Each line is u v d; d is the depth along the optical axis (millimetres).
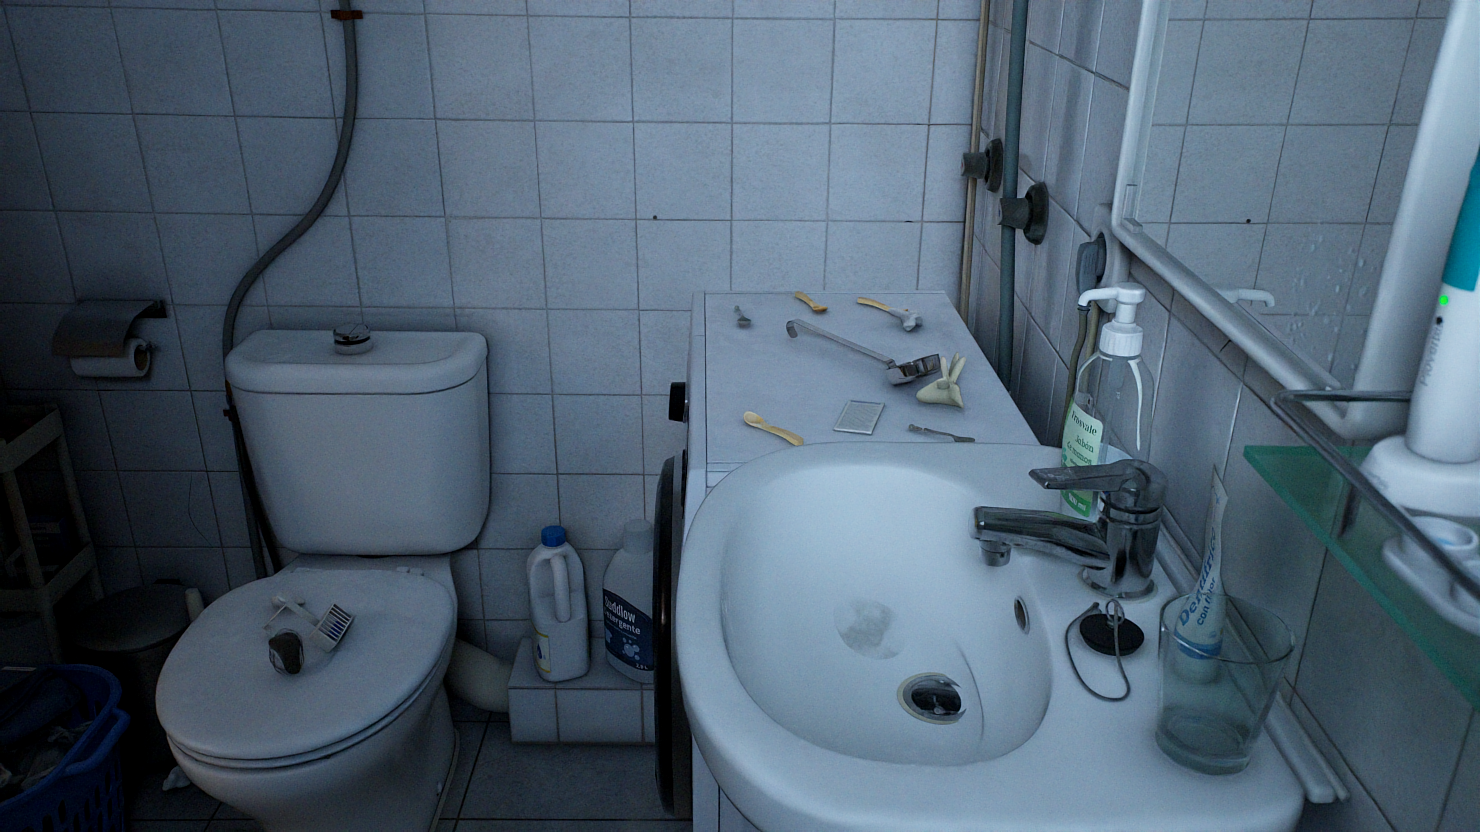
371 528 1881
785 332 1558
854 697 948
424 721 1713
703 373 1421
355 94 1766
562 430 2004
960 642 1004
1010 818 677
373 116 1791
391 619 1685
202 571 2120
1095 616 852
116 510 2070
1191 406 923
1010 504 1030
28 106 1790
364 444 1801
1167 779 709
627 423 1999
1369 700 664
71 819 1652
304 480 1835
